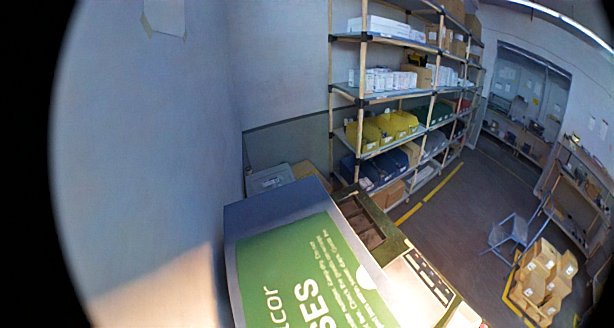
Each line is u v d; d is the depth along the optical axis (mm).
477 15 2117
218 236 214
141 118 75
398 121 1419
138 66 64
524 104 2636
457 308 366
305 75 1155
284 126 1227
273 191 246
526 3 748
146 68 78
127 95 53
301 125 1302
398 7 1243
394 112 1510
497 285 898
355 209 875
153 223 71
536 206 1480
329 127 1410
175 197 120
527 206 1556
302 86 1178
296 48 1038
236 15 737
